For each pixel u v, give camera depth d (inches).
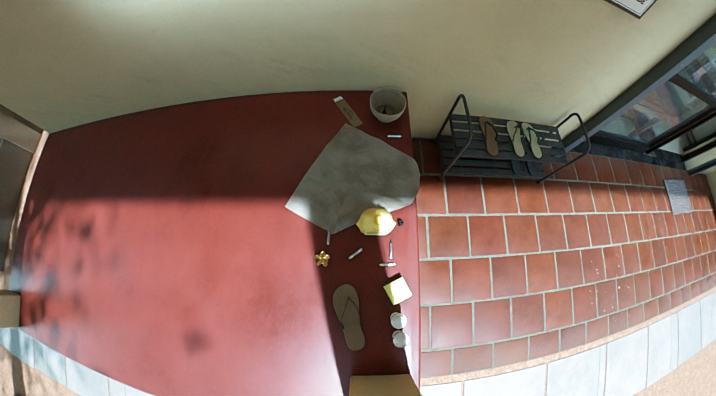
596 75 34.35
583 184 61.56
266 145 41.81
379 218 33.38
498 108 49.13
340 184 39.81
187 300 33.72
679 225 58.64
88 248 34.87
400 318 30.82
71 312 30.61
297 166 40.75
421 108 51.22
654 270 53.63
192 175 39.93
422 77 42.07
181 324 32.50
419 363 32.40
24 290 30.09
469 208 58.37
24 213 35.81
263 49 34.78
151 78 36.21
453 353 48.64
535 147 48.81
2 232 46.38
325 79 42.79
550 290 52.68
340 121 43.46
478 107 49.50
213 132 42.55
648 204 60.63
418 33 32.67
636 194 61.53
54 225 35.63
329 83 43.89
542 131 56.01
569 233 57.02
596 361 46.38
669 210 60.35
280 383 30.87
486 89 43.71
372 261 36.67
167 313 32.82
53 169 39.83
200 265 35.49
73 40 22.33
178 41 29.98
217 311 33.56
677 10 16.10
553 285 52.98
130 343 30.55
